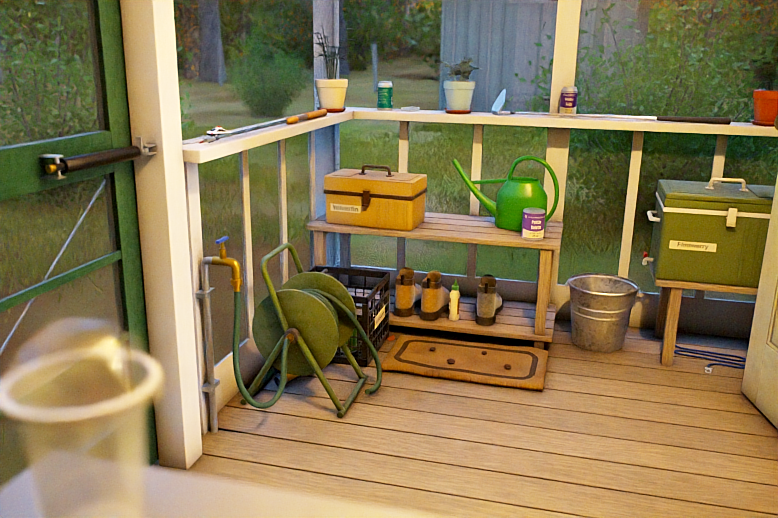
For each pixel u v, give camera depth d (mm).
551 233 2948
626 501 1963
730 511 1928
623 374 2732
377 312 2840
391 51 3151
